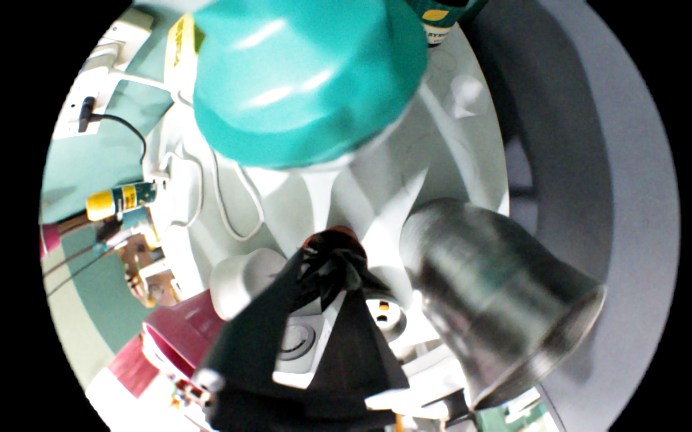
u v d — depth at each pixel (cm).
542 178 12.5
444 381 28.3
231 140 5.8
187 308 13.6
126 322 32.9
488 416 55.2
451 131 14.4
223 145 5.9
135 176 22.1
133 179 22.3
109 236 15.1
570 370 5.9
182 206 17.4
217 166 15.9
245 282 11.8
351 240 13.4
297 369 12.9
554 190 11.1
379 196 16.5
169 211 17.7
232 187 16.6
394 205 16.7
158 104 11.2
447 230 9.7
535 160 12.8
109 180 13.0
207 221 17.9
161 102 11.3
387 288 9.9
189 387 185.2
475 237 7.9
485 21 8.0
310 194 16.6
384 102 5.4
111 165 10.8
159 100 10.7
